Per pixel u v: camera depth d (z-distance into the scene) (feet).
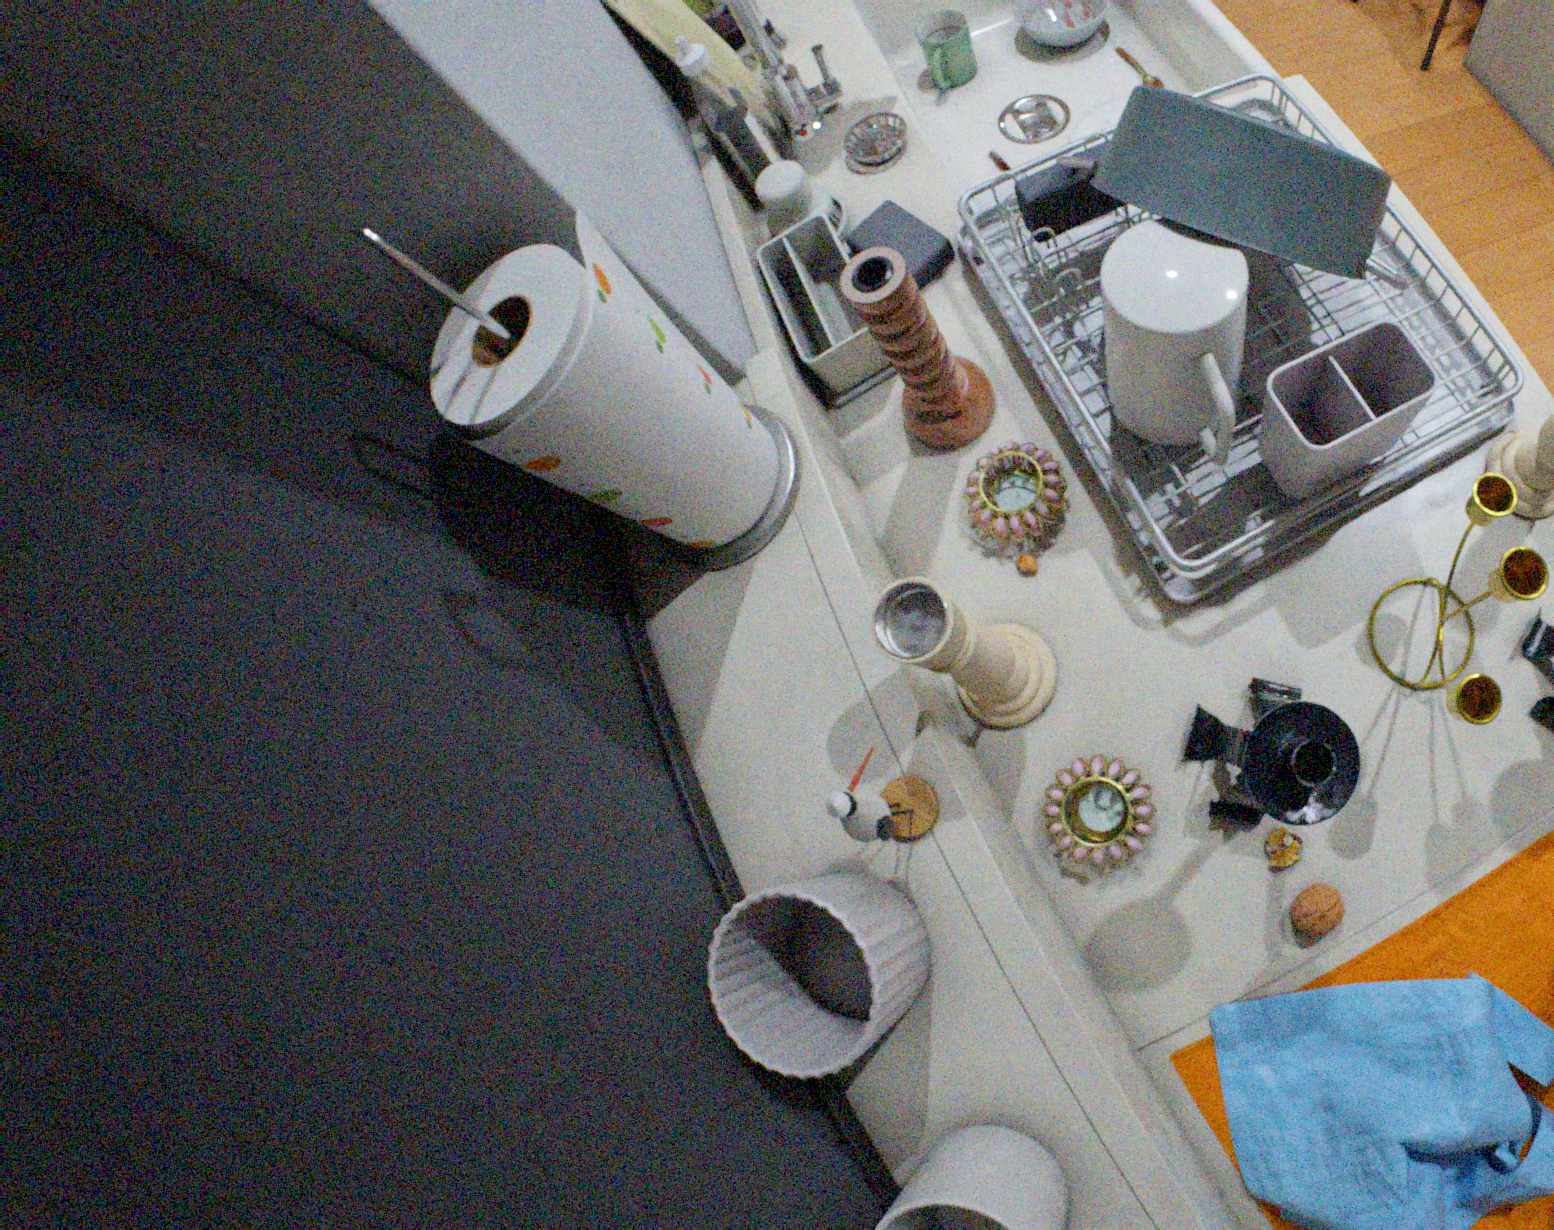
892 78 2.713
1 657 0.339
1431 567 2.234
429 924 0.758
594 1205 0.764
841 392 2.283
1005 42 3.396
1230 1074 1.960
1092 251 2.401
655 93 1.891
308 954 0.567
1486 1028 1.813
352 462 0.900
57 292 0.435
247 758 0.582
